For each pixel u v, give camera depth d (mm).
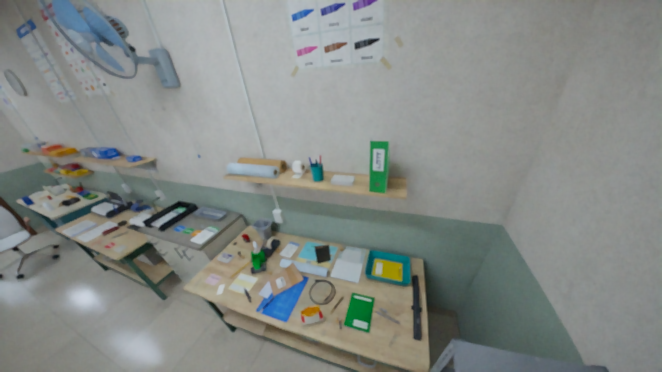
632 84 448
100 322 1652
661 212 368
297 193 1409
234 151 1386
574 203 616
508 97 768
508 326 874
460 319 1449
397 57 819
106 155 1750
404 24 753
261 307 1092
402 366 816
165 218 1687
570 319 564
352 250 1453
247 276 1287
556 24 614
